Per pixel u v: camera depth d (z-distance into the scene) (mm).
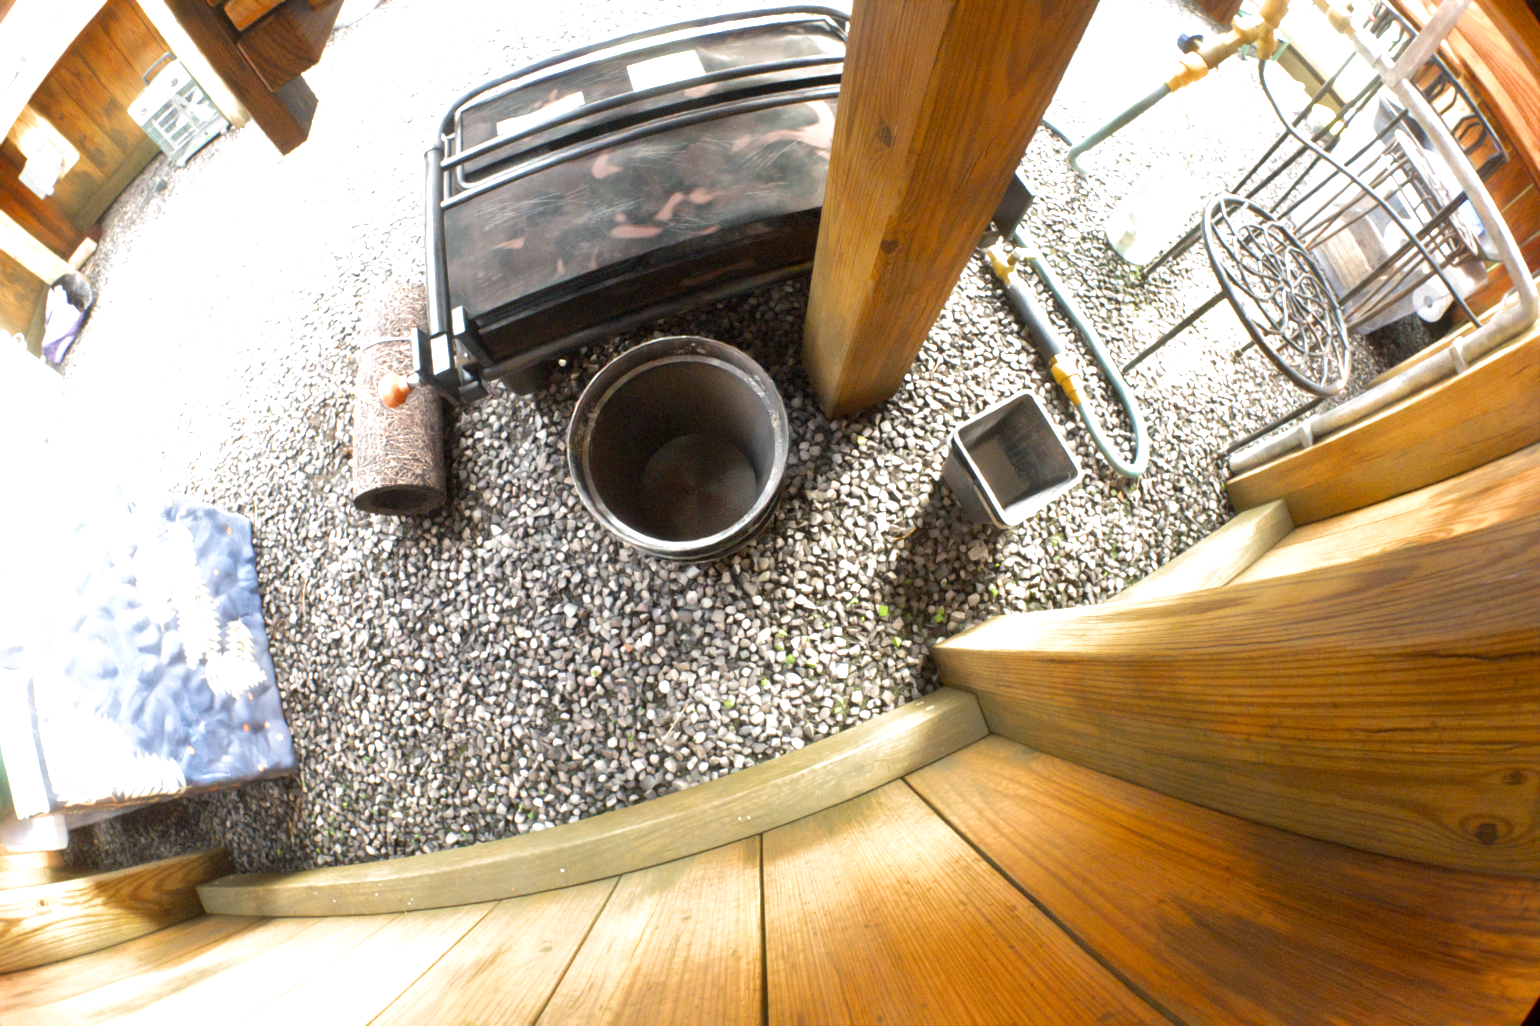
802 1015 178
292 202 742
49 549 224
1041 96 218
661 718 564
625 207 458
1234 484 602
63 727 187
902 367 551
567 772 552
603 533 608
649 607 591
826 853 356
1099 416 649
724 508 526
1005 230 529
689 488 530
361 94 814
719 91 529
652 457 537
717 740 561
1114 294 684
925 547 607
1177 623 234
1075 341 672
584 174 468
